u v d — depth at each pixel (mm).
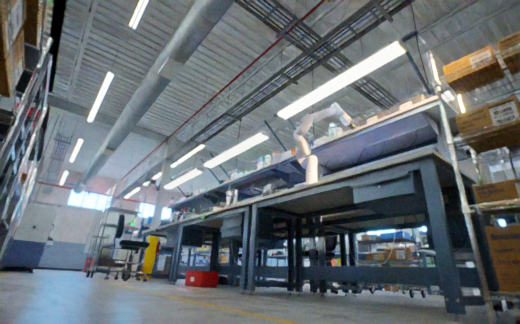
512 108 1455
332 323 1091
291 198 2526
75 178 13631
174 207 6050
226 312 1238
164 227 4850
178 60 4387
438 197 1574
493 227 1383
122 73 6804
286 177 3712
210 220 4001
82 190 12142
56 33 5752
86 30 4939
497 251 1346
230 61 6201
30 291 1693
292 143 9790
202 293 2435
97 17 5329
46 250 12211
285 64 5453
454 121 2484
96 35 5690
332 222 3326
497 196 1406
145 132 8105
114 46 5997
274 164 3482
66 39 5864
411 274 2205
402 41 2355
